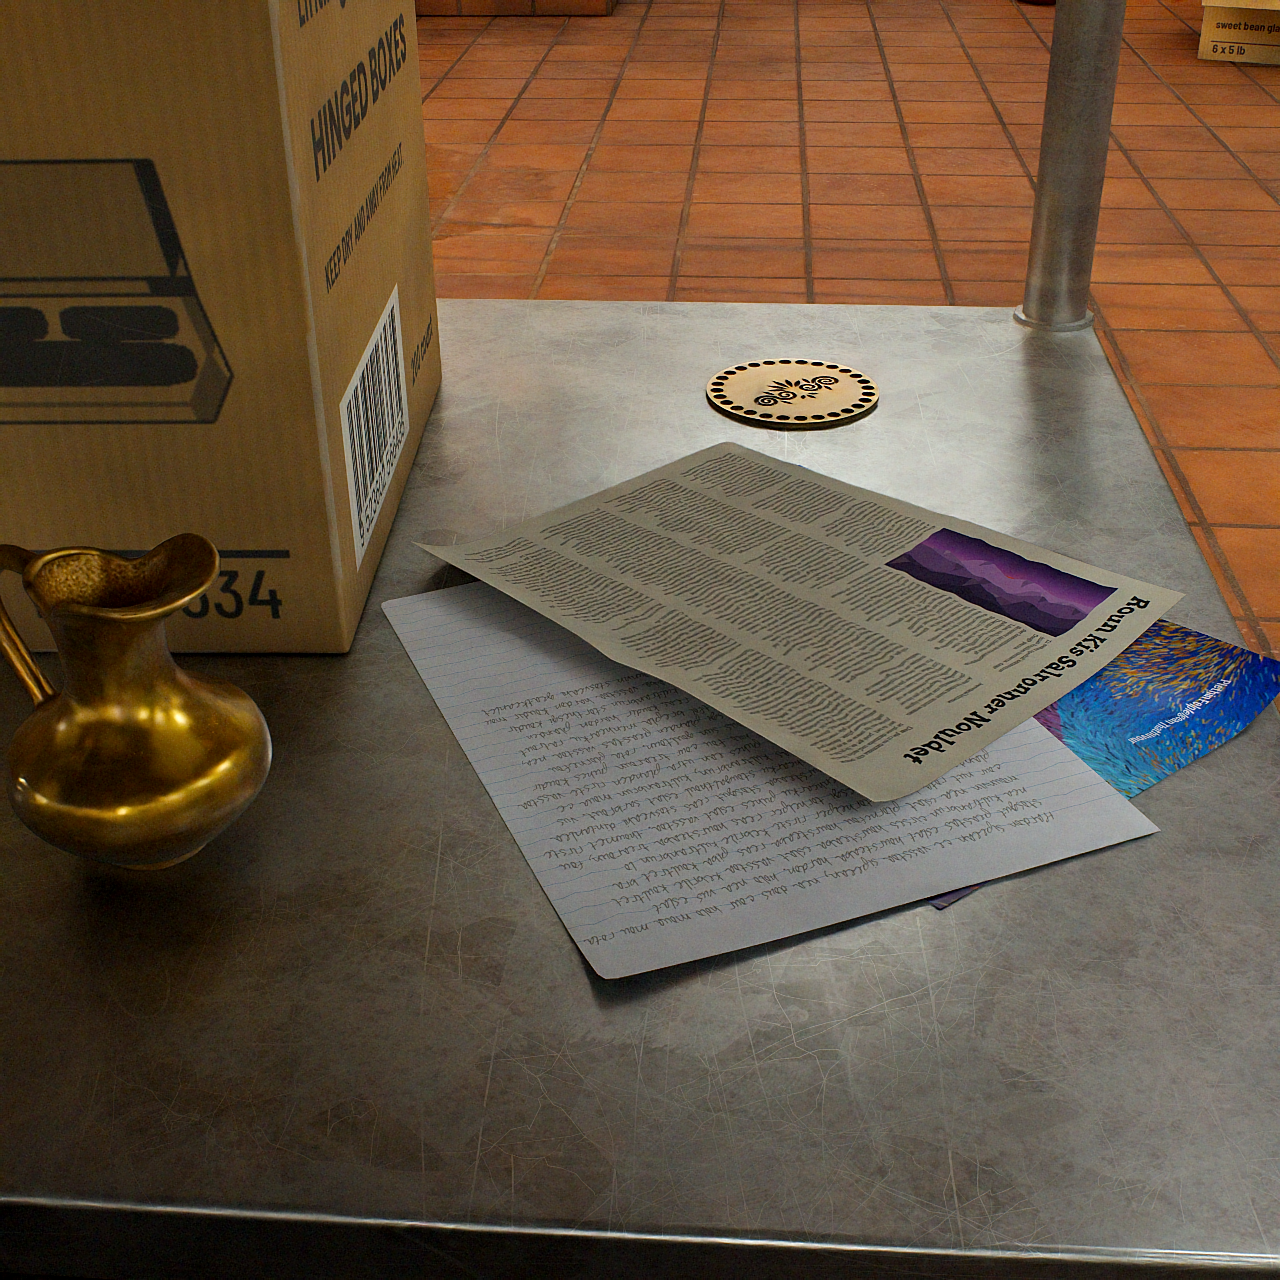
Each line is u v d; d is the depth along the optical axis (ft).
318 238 2.096
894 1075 1.608
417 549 2.593
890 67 9.763
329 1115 1.570
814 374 3.195
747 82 9.431
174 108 1.932
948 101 8.964
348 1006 1.700
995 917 1.811
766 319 3.503
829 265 6.471
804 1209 1.468
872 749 2.086
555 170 7.772
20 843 1.945
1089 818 1.959
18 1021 1.684
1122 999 1.696
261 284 2.039
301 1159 1.523
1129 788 2.014
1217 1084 1.591
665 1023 1.674
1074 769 2.047
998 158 7.890
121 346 2.085
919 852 1.906
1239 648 2.217
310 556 2.232
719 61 9.961
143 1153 1.531
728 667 2.262
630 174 7.694
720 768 2.058
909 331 3.430
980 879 1.862
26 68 1.912
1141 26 10.870
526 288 6.264
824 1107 1.573
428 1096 1.590
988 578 2.463
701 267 6.465
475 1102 1.583
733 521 2.655
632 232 6.884
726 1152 1.526
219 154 1.958
